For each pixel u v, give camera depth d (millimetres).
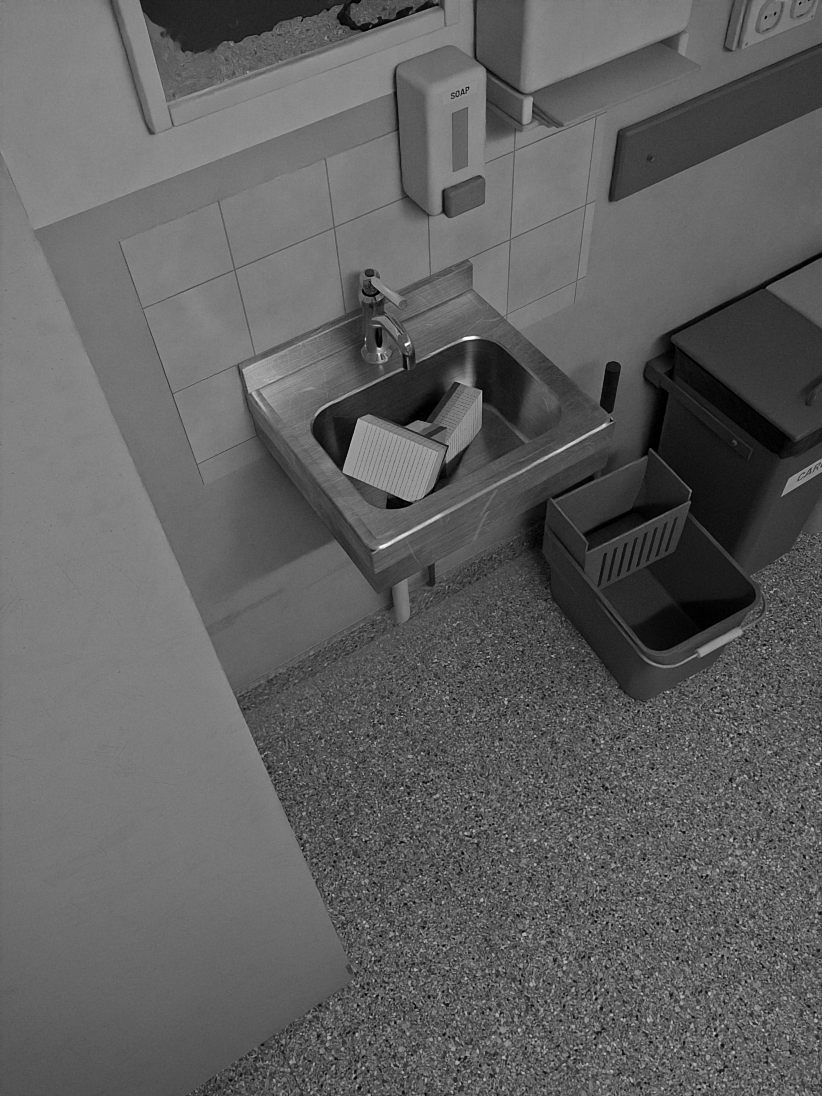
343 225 1283
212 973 1229
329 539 1773
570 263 1607
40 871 807
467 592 2175
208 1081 1619
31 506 528
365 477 1282
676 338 1859
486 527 1323
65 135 1001
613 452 2161
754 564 2113
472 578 2167
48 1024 1044
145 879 931
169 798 846
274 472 1557
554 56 1142
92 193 1061
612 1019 1647
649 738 1947
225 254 1210
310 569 1806
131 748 755
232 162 1130
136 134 1043
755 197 1783
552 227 1519
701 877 1780
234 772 881
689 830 1833
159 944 1064
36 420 491
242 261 1232
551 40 1123
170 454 1399
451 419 1389
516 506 1329
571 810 1866
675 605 2123
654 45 1258
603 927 1736
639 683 1921
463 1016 1660
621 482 1995
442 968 1708
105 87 991
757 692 1996
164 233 1141
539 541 2227
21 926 855
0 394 468
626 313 1808
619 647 1906
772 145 1701
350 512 1240
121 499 563
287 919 1248
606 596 2146
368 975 1706
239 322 1298
